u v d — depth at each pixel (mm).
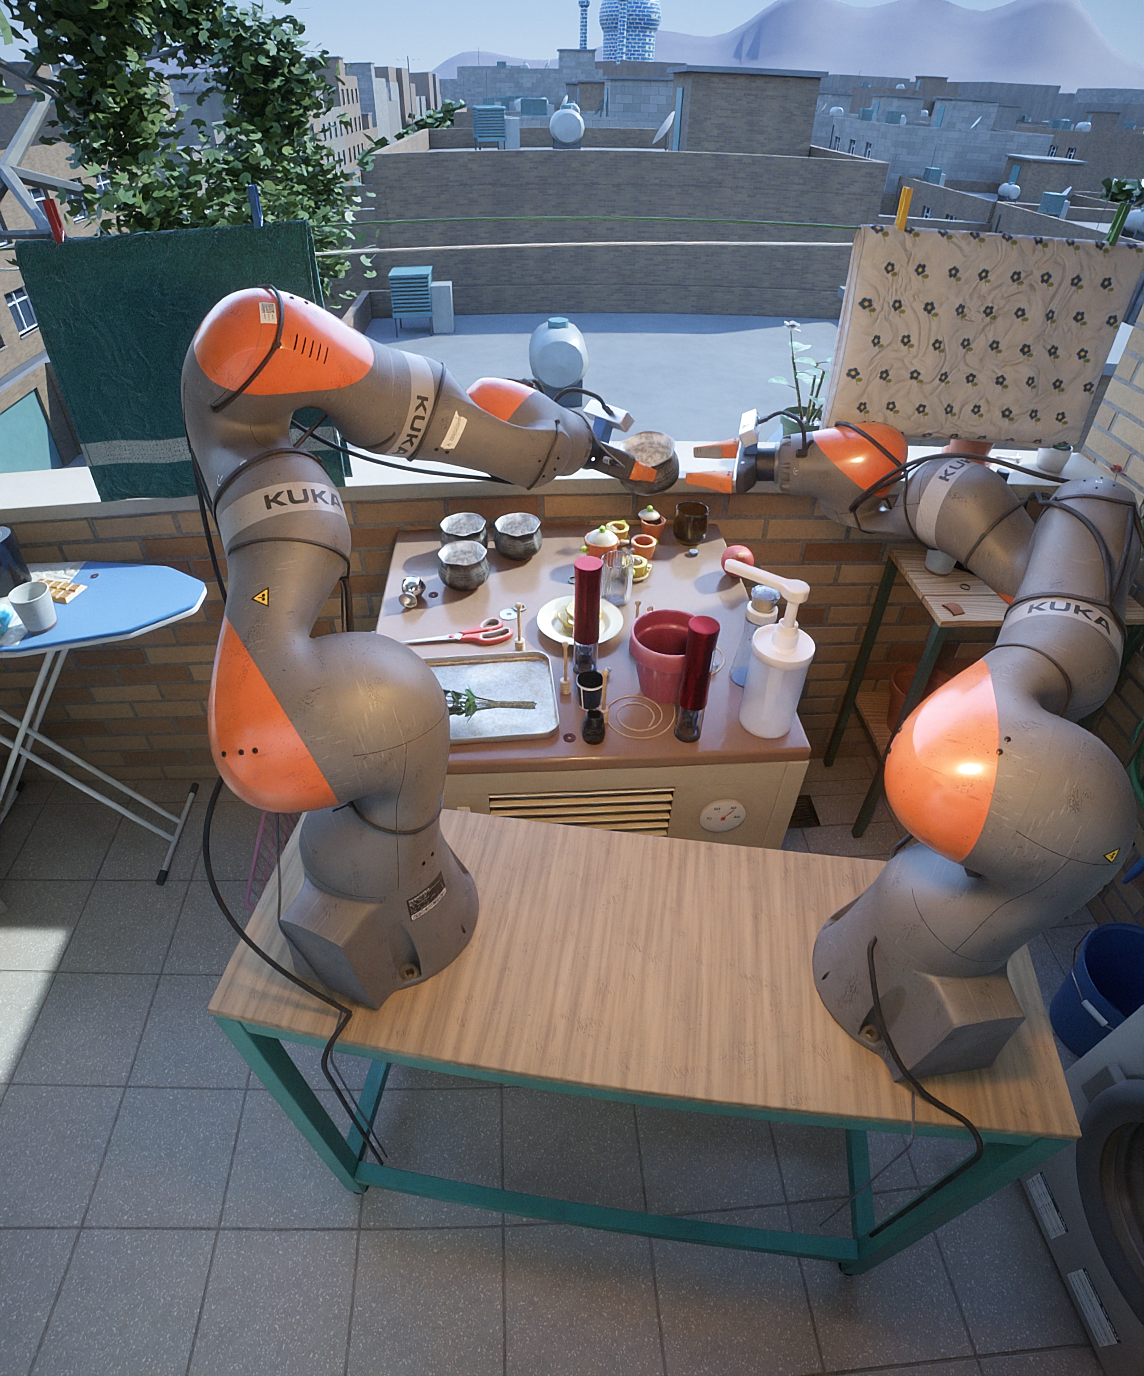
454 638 1475
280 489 744
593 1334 1303
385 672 728
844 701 2270
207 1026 1754
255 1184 1489
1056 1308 1318
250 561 732
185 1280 1347
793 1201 1480
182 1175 1493
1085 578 788
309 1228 1432
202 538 1807
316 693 697
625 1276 1378
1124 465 1823
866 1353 1274
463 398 948
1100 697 756
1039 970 1872
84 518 1745
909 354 1154
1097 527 806
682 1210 1471
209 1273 1360
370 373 847
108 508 1713
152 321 1058
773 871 1071
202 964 1881
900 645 2164
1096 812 611
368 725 709
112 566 1742
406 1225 1443
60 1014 1753
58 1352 1256
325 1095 1643
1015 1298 1332
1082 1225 1285
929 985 786
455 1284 1363
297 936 851
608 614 1524
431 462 1821
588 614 1311
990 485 978
